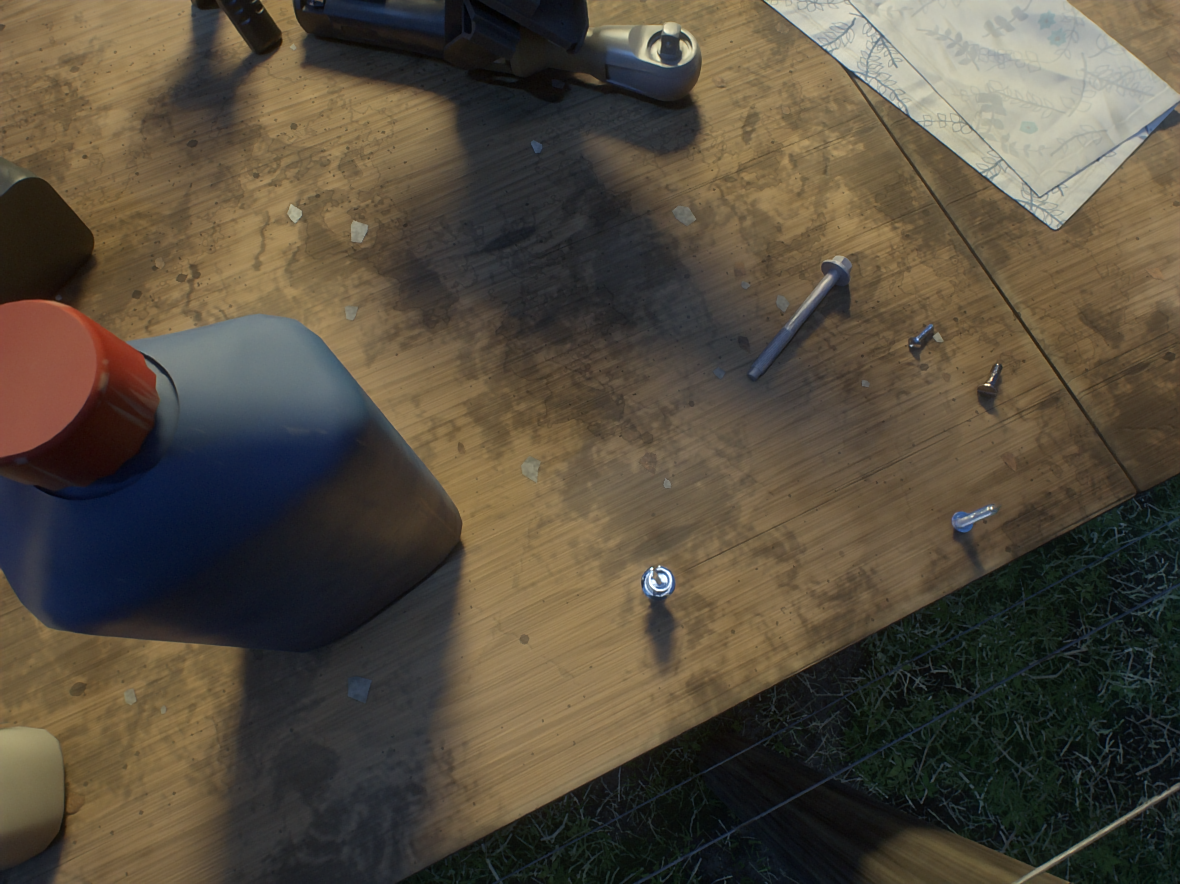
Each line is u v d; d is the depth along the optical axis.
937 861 0.392
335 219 0.435
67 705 0.357
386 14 0.441
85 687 0.360
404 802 0.348
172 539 0.192
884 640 1.207
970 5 0.488
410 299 0.422
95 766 0.350
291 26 0.475
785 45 0.478
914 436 0.405
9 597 0.371
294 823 0.345
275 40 0.466
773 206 0.444
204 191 0.439
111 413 0.158
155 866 0.338
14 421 0.151
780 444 0.402
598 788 1.135
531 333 0.417
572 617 0.374
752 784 0.769
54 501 0.175
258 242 0.430
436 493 0.316
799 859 0.564
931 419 0.408
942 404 0.410
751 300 0.426
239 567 0.222
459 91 0.463
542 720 0.360
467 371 0.410
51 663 0.362
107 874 0.337
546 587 0.378
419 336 0.415
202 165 0.444
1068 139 0.460
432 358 0.412
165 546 0.193
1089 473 0.401
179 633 0.239
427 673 0.365
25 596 0.195
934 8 0.487
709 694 0.365
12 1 0.476
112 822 0.343
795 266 0.433
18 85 0.457
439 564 0.380
